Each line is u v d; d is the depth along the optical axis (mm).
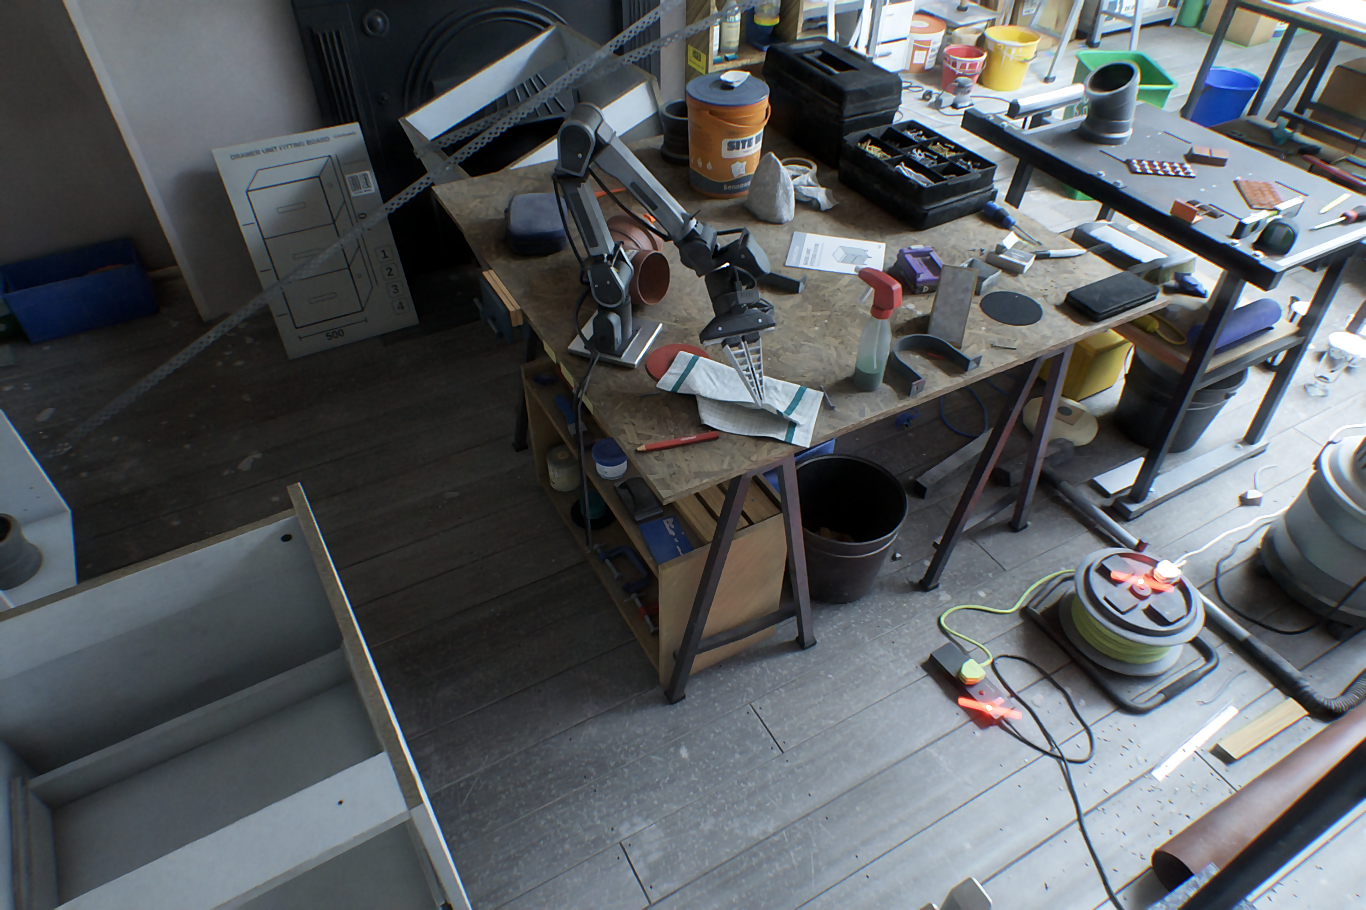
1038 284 1894
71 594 1138
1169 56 5091
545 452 2421
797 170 2211
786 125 2391
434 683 2038
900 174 2028
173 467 2543
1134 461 2582
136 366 2882
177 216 2780
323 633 1428
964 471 2569
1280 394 2485
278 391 2798
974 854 1769
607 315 1630
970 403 2795
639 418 1561
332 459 2575
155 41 2473
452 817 1811
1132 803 1849
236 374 2857
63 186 2906
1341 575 2072
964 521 2120
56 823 1239
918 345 1723
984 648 2082
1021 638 2148
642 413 1571
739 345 1567
